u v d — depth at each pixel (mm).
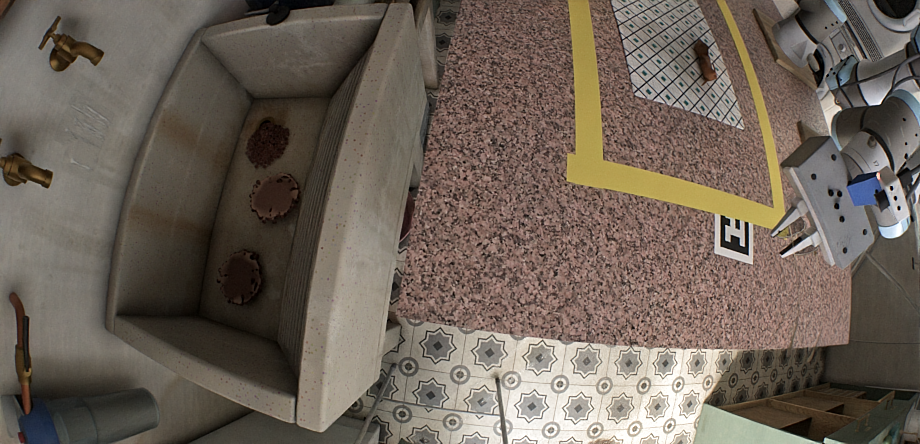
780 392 1091
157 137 455
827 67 793
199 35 487
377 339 627
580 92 380
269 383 382
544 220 350
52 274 251
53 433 149
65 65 199
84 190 317
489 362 1180
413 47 554
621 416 1126
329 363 377
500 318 332
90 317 340
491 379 1168
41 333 213
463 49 392
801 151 192
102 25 246
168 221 529
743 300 329
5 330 130
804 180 180
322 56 582
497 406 1148
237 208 702
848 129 171
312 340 378
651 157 364
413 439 1125
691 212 351
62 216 271
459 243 346
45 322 226
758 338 318
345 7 477
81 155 296
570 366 1171
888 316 628
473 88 380
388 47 455
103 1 221
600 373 1163
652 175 359
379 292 604
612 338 326
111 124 352
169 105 465
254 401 362
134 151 430
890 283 649
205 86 556
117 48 305
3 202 135
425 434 1129
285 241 686
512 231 348
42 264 228
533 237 347
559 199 354
